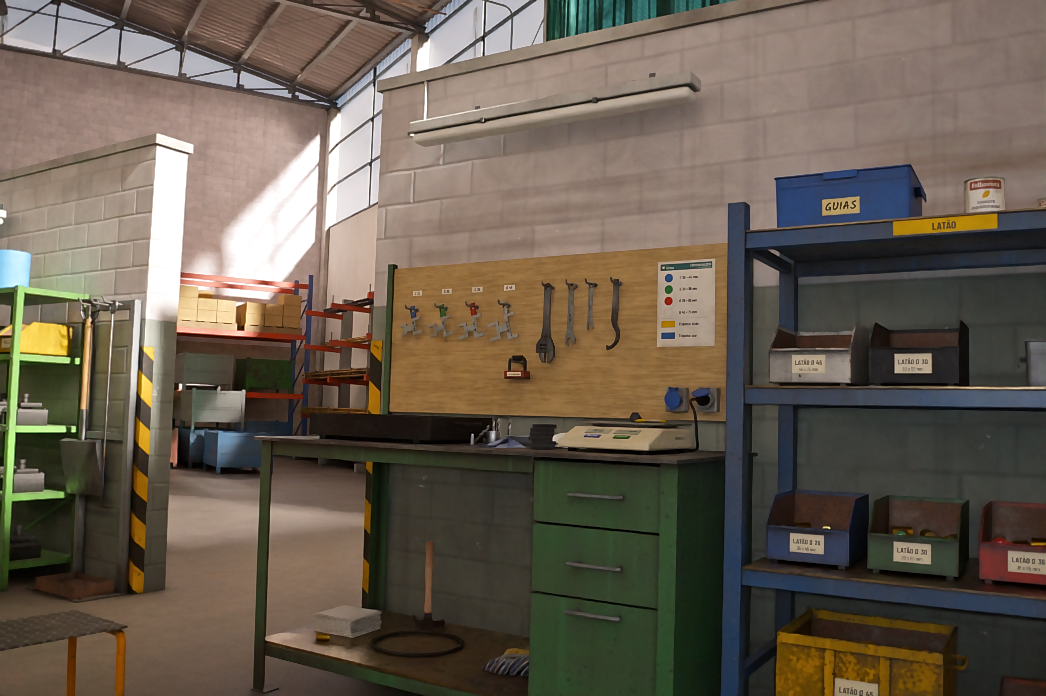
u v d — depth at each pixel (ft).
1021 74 8.413
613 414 10.376
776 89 9.710
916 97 8.923
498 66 11.718
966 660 7.518
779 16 9.747
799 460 9.292
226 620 13.469
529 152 11.364
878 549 7.402
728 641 7.680
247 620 13.525
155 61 59.584
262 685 10.118
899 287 8.889
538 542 8.377
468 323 11.564
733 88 9.975
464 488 11.510
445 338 11.742
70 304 16.610
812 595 9.113
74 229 16.732
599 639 7.971
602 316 10.546
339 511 28.274
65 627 7.619
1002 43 8.521
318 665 9.708
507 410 11.150
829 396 7.404
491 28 44.536
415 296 12.062
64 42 56.659
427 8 45.945
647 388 10.174
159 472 15.506
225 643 12.156
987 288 8.454
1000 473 8.276
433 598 11.643
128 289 15.655
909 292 8.834
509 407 11.138
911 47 8.980
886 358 7.485
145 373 15.285
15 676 10.220
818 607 9.071
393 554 12.047
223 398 45.346
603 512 8.046
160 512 15.505
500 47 44.084
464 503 11.493
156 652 11.554
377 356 12.434
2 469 15.828
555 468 8.340
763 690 9.299
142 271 15.475
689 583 7.947
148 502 15.302
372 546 11.995
